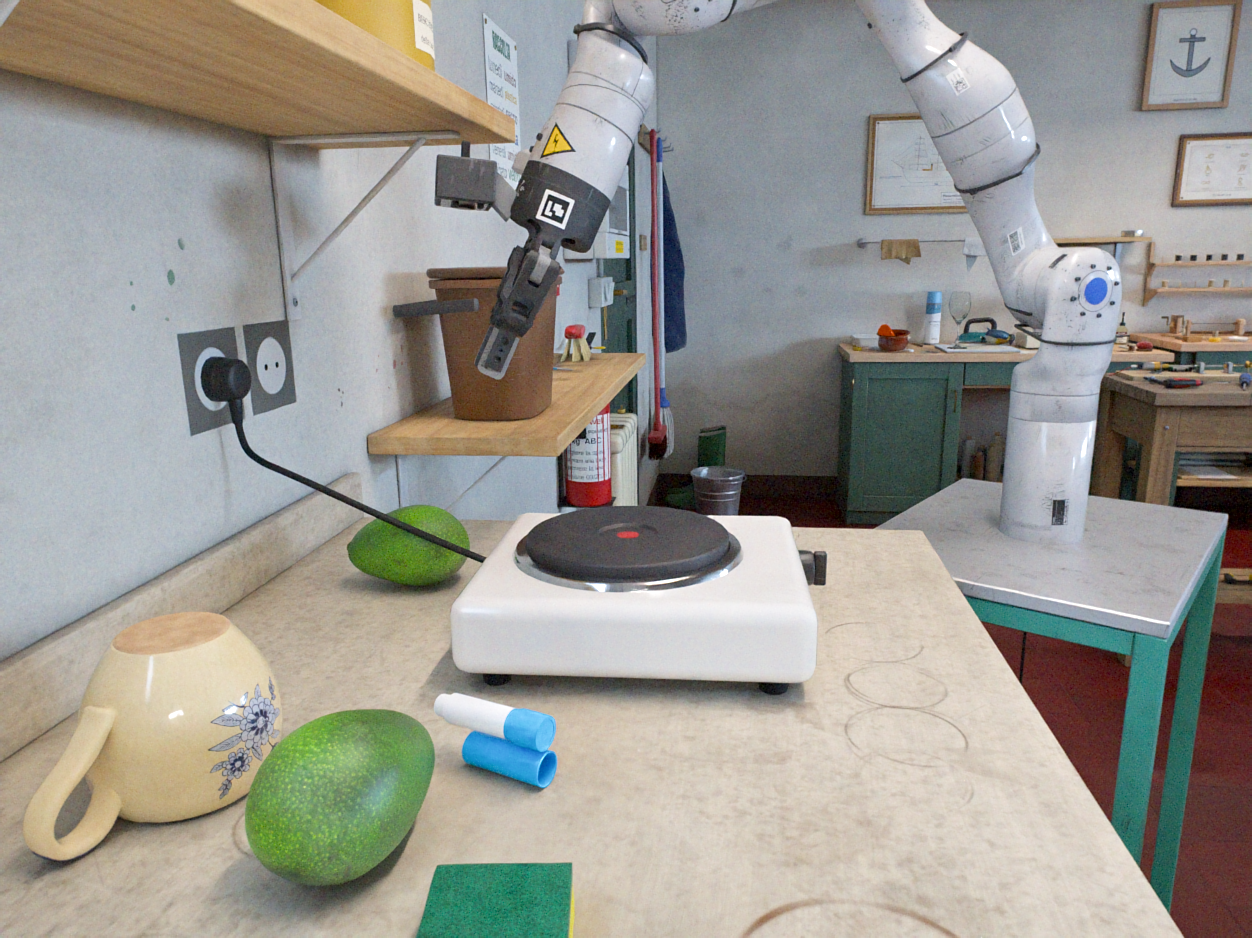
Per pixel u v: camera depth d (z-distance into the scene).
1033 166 0.949
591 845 0.420
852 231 4.112
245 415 0.760
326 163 0.899
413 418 1.106
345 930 0.370
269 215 0.793
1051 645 2.720
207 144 0.701
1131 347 3.635
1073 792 0.456
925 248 4.087
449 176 0.681
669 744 0.506
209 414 0.709
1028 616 0.883
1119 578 0.915
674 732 0.519
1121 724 2.262
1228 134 3.805
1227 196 3.866
